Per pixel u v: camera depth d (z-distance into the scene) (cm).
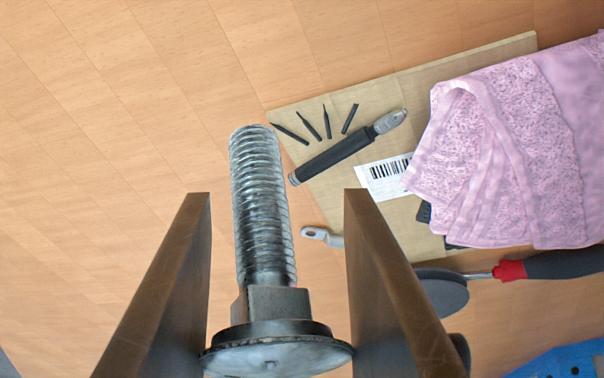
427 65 27.8
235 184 10.8
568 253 38.2
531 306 48.9
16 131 37.5
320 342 7.4
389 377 5.2
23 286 58.9
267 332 7.7
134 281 53.2
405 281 5.8
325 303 51.9
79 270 53.1
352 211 8.4
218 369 8.2
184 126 34.6
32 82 33.5
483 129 26.1
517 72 23.0
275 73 30.2
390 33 26.9
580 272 37.3
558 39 25.1
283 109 31.8
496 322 52.4
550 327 52.9
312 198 38.5
